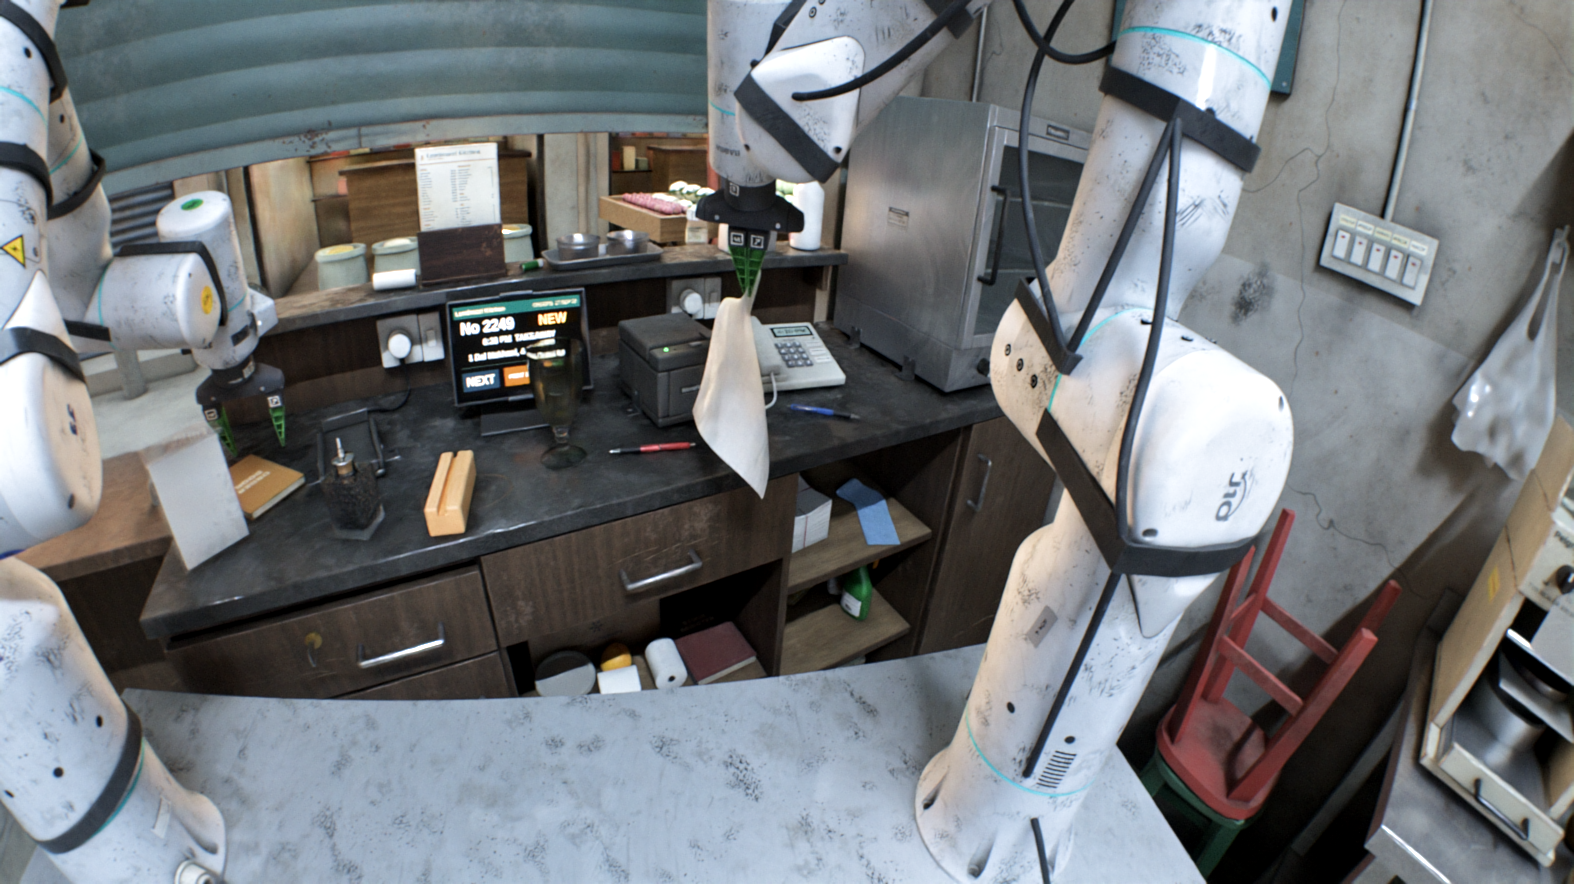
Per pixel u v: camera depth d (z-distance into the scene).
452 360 0.929
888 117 1.221
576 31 1.099
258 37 0.763
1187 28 0.261
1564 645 0.386
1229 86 0.261
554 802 0.481
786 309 1.505
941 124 1.100
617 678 1.126
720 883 0.440
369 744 0.487
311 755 0.460
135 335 0.441
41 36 0.186
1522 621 0.562
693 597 1.413
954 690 0.636
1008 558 1.578
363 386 1.018
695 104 1.310
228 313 0.571
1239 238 1.030
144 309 0.434
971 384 1.274
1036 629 0.364
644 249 1.163
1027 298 0.388
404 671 0.744
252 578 0.594
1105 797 0.519
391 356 1.002
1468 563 0.707
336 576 0.636
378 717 0.515
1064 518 0.338
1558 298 0.518
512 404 1.039
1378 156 0.751
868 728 0.587
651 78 1.229
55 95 0.226
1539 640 0.417
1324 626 0.974
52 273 0.342
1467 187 0.623
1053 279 0.374
